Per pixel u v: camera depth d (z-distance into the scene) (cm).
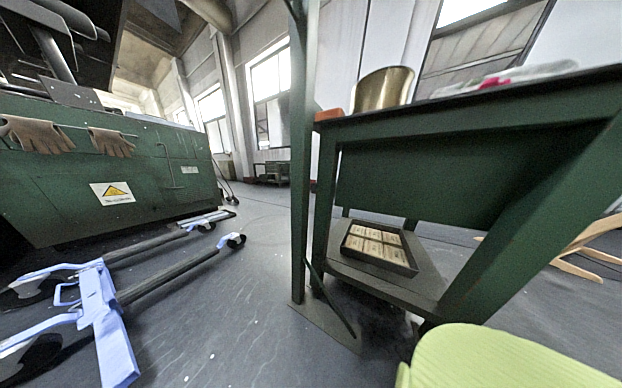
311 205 174.4
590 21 123.3
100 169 75.1
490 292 24.7
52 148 59.6
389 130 25.1
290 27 20.4
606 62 125.1
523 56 144.9
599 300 50.9
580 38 127.7
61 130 62.6
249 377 31.0
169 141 97.0
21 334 29.9
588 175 16.2
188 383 30.0
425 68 226.8
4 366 27.7
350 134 28.9
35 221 63.1
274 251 77.7
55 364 32.6
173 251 76.4
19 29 65.4
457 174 27.8
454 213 30.0
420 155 29.9
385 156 33.6
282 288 54.0
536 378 14.2
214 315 43.8
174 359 33.7
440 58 209.5
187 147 106.8
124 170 82.3
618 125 14.5
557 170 17.9
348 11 182.4
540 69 19.1
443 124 21.2
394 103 24.3
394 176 33.9
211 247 65.4
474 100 18.5
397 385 14.8
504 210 23.5
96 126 71.3
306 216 34.4
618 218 54.9
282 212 145.5
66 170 66.9
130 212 87.9
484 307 25.9
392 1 159.2
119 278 57.6
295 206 32.1
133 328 40.0
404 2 154.7
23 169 58.6
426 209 32.5
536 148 22.0
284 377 31.1
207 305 47.0
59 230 68.6
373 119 26.0
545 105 16.3
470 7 153.8
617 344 38.0
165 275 49.4
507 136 23.1
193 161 112.3
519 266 21.7
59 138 60.4
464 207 28.8
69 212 69.7
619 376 32.0
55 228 67.6
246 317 43.4
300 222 32.9
